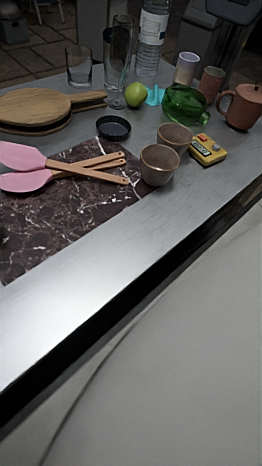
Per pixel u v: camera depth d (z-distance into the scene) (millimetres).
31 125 615
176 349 150
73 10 3958
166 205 570
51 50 3091
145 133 713
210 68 798
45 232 488
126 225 524
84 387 353
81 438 157
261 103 689
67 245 478
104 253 480
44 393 388
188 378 124
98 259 471
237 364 113
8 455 309
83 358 421
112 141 671
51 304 414
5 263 442
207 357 127
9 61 2808
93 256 474
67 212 521
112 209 541
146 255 490
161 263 612
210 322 149
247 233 267
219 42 1102
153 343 176
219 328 139
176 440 104
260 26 3605
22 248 463
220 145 727
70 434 179
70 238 488
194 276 238
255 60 3775
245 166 687
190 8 2465
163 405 122
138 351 185
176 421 110
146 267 475
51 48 3121
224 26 1055
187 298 198
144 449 111
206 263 253
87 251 478
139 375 156
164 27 786
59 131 668
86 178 583
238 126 759
